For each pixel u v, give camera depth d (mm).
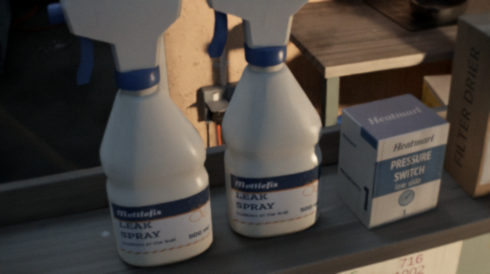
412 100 572
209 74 2058
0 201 564
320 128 518
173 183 488
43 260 536
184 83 2048
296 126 501
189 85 2057
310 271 530
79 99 3370
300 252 539
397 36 1765
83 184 580
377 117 547
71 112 3246
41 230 572
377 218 557
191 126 490
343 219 575
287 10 462
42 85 3540
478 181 583
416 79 2306
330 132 632
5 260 536
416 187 557
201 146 492
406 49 1684
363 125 536
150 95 459
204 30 1977
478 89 553
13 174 2761
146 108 457
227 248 546
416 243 552
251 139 498
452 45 1706
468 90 570
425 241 555
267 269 522
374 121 541
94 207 596
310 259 530
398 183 546
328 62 1620
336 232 560
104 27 423
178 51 1987
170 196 490
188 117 2114
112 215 505
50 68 3740
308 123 505
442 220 568
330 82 1630
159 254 515
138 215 492
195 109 2107
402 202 560
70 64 3777
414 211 572
